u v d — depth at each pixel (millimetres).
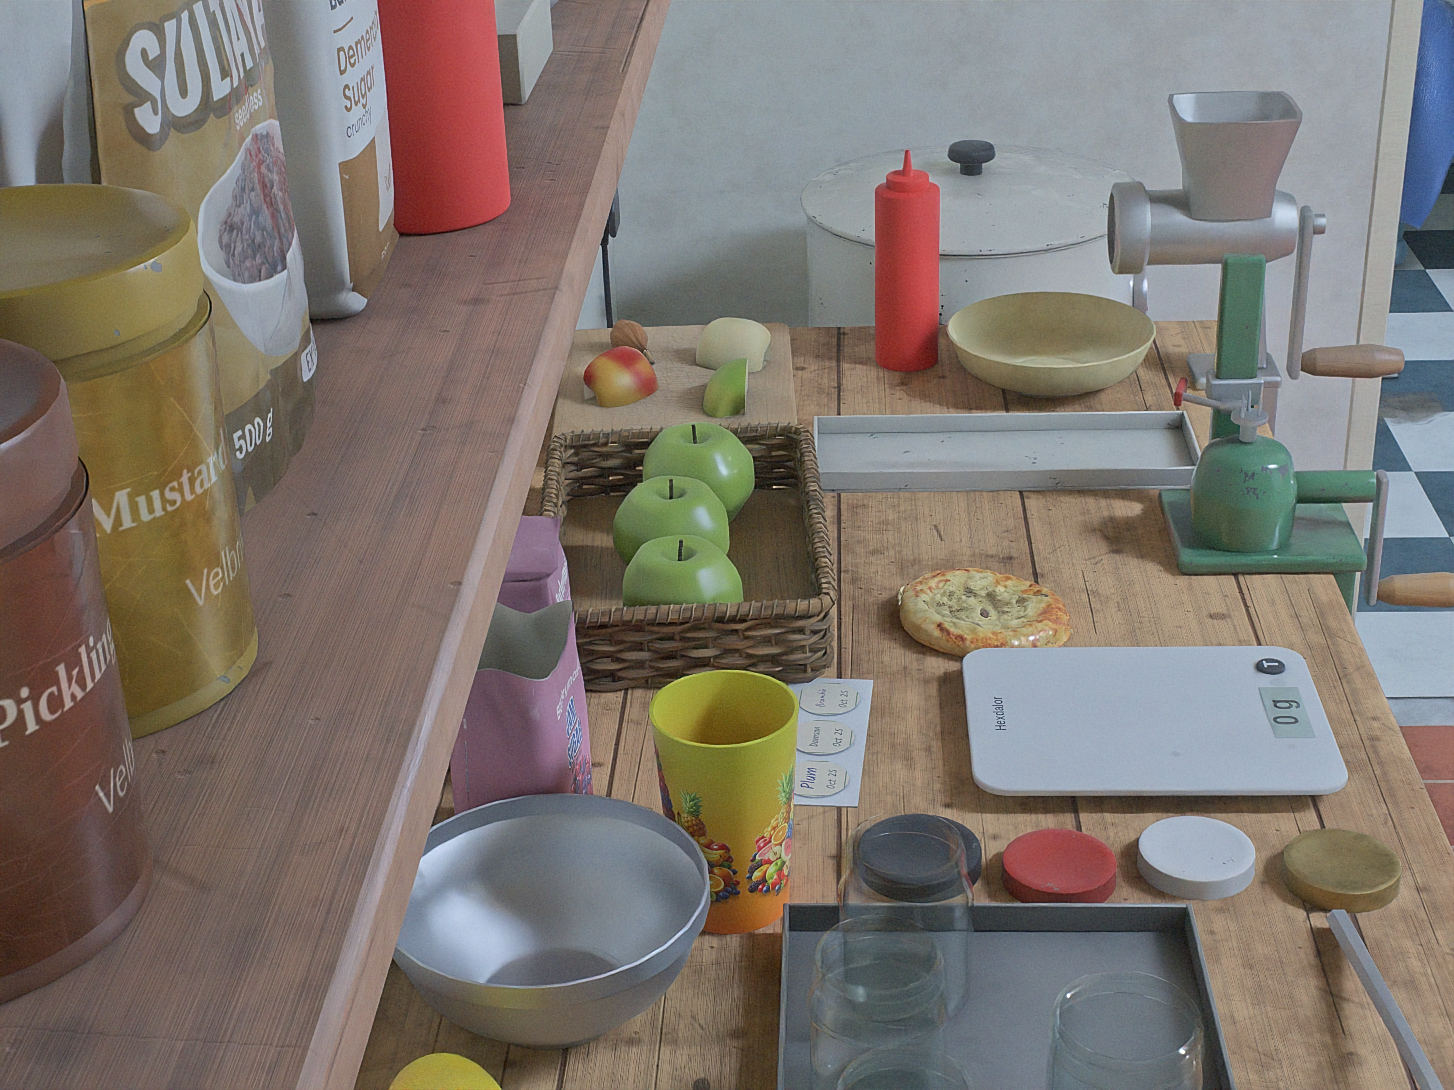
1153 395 1860
